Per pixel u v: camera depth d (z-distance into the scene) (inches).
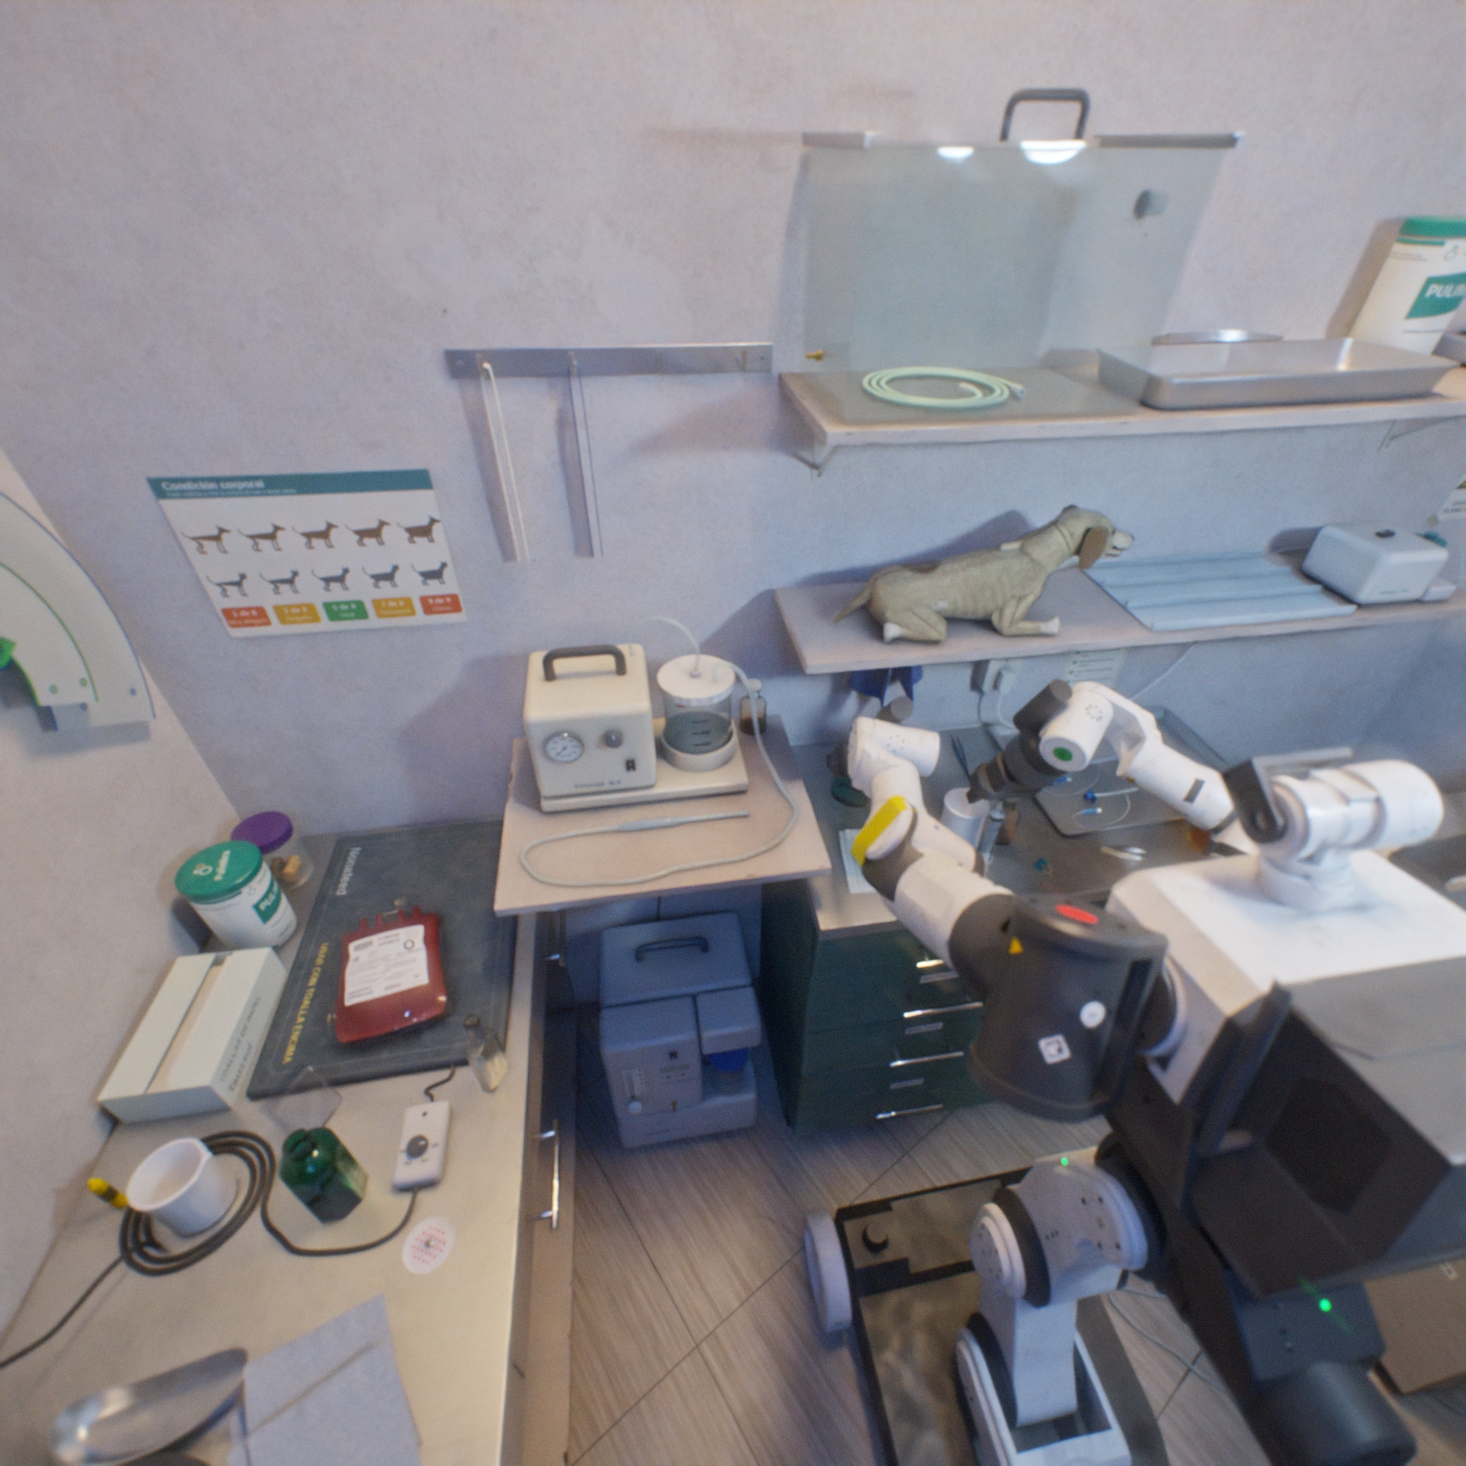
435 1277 34.89
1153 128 37.76
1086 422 35.32
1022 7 34.02
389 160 33.39
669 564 47.97
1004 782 43.70
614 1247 62.95
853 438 33.82
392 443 40.55
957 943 25.25
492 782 56.77
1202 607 47.92
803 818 47.61
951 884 27.43
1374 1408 24.65
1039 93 28.57
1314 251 42.90
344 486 41.45
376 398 39.06
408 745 53.26
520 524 44.60
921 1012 52.42
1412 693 67.35
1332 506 54.30
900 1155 68.99
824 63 33.90
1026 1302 44.14
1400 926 22.69
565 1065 71.13
